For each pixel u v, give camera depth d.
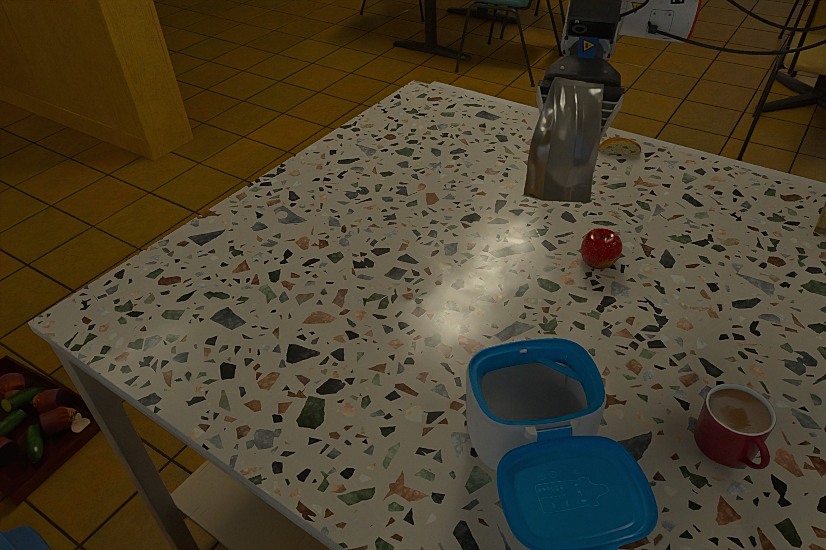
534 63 3.997
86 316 1.113
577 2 0.854
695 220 1.263
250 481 0.861
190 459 1.912
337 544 0.792
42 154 3.326
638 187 1.357
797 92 3.554
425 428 0.914
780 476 0.840
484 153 1.484
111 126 3.294
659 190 1.346
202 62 4.174
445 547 0.782
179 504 1.545
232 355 1.033
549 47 4.173
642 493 0.724
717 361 0.990
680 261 1.171
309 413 0.941
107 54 2.936
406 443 0.896
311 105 3.657
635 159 1.442
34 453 1.891
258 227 1.294
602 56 0.937
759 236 1.218
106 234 2.781
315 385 0.980
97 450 1.948
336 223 1.296
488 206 1.323
